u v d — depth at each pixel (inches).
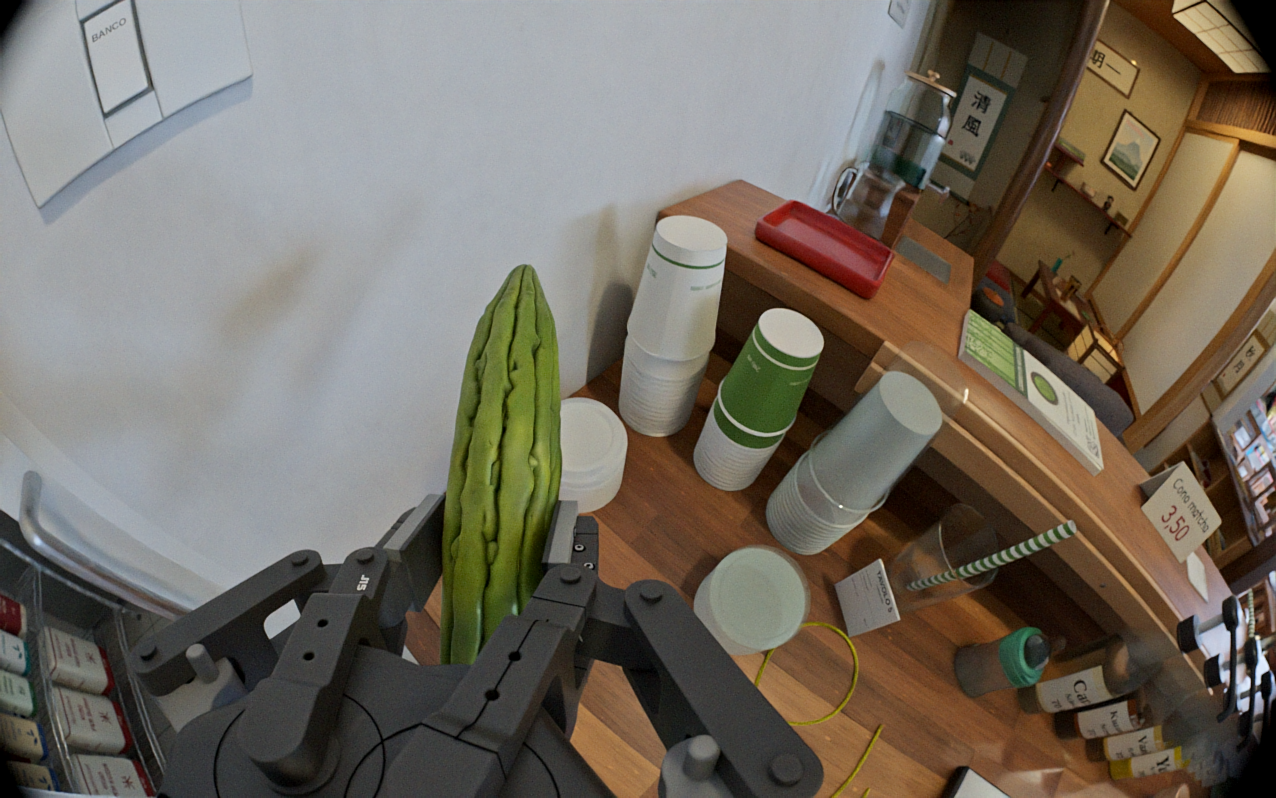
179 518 6.73
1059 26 23.89
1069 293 55.27
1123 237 52.40
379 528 14.27
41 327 2.39
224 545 8.36
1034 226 73.17
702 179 17.73
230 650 2.11
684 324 14.20
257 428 8.10
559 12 7.70
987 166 48.69
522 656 2.38
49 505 3.55
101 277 3.35
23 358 2.11
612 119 11.60
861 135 33.75
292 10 3.71
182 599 8.53
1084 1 14.26
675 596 3.33
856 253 15.87
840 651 13.37
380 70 5.89
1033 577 14.89
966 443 11.31
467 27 6.52
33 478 2.96
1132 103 32.83
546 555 3.94
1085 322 54.95
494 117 8.72
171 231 4.32
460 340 12.66
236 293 6.17
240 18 2.98
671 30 10.49
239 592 2.53
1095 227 58.56
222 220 5.15
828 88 21.68
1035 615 13.51
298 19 3.93
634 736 11.33
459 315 12.02
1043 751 8.76
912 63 34.75
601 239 15.12
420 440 13.70
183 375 5.79
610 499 16.90
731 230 16.00
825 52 18.37
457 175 9.06
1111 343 46.10
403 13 5.32
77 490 3.81
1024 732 9.73
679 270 12.82
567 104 10.02
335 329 8.81
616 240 15.85
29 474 2.87
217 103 3.78
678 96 12.97
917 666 12.71
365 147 6.80
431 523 4.53
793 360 11.95
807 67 18.06
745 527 16.67
